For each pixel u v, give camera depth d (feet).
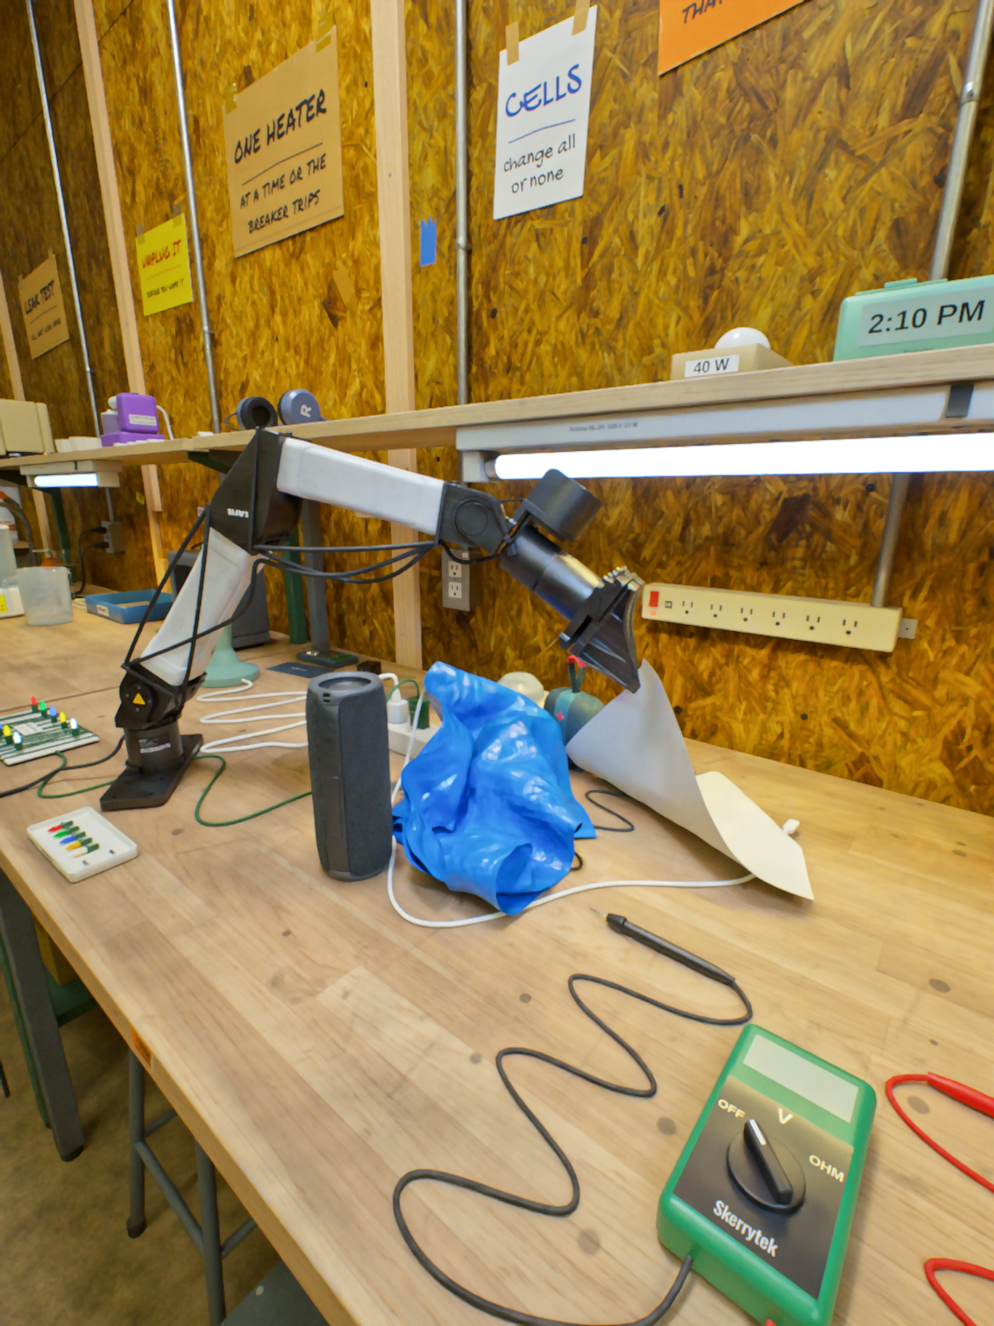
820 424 1.654
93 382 6.966
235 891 1.823
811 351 2.462
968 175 2.069
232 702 3.482
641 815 2.277
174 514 6.354
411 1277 0.925
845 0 2.177
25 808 2.294
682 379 1.940
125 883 1.856
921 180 2.146
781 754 2.870
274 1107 1.181
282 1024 1.366
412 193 3.563
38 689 3.687
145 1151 3.225
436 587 4.108
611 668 2.165
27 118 6.644
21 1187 3.692
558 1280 0.923
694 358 1.903
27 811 2.272
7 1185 3.702
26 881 1.866
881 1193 1.042
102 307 6.429
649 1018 1.389
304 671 4.083
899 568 2.423
